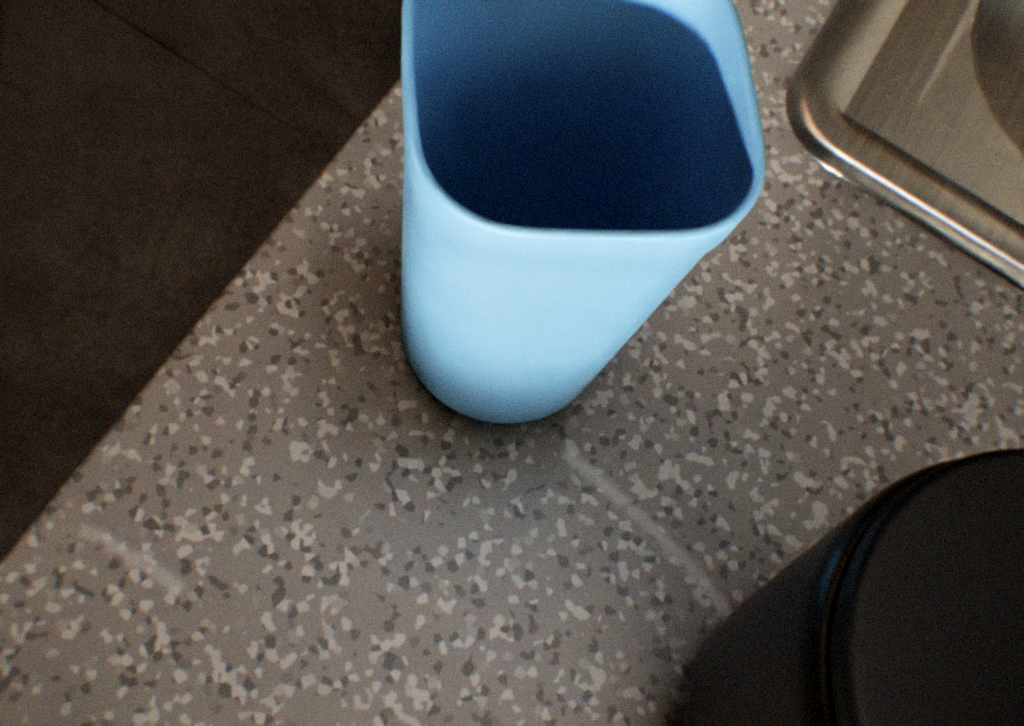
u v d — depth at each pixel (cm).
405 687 26.8
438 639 27.3
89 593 26.4
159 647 26.2
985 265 34.2
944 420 32.0
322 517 28.0
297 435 28.7
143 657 26.1
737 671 23.4
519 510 28.9
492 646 27.5
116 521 27.2
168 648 26.2
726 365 31.5
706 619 28.6
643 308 23.8
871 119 35.4
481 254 21.0
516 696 27.1
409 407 29.5
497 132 27.5
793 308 32.6
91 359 124.4
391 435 29.1
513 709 27.0
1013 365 33.0
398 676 26.9
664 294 23.7
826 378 31.9
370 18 148.2
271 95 141.2
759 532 29.8
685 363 31.3
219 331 29.4
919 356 32.6
